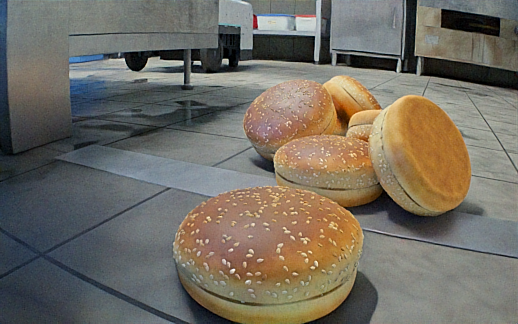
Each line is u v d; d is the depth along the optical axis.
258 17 3.021
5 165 0.460
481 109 1.163
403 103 0.351
